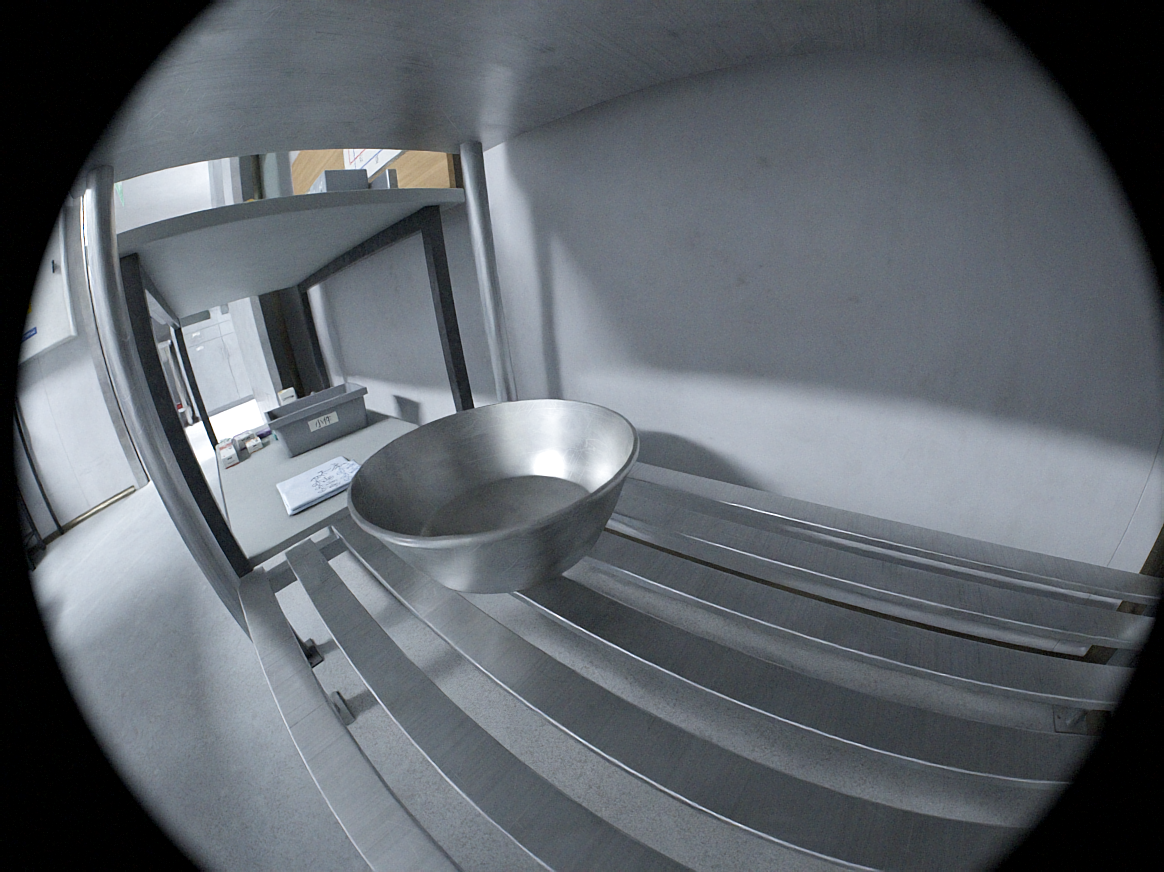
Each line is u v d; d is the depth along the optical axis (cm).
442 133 45.3
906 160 30.5
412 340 106.1
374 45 20.9
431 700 25.1
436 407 111.6
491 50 26.7
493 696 53.6
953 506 41.5
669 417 65.3
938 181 29.3
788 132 37.0
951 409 38.3
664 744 21.3
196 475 40.6
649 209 52.3
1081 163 16.0
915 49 20.0
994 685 17.7
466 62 28.0
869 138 31.8
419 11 18.2
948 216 30.3
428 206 64.1
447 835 33.2
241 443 100.9
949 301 34.1
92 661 40.0
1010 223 25.8
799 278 44.5
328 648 61.0
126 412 23.4
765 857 28.2
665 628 30.4
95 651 43.2
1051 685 14.9
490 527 45.3
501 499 51.0
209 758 34.3
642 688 53.5
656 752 20.8
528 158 59.9
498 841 33.1
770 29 23.5
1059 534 31.5
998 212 26.2
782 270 45.4
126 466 131.6
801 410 51.3
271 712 46.1
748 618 30.2
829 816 14.6
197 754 33.9
